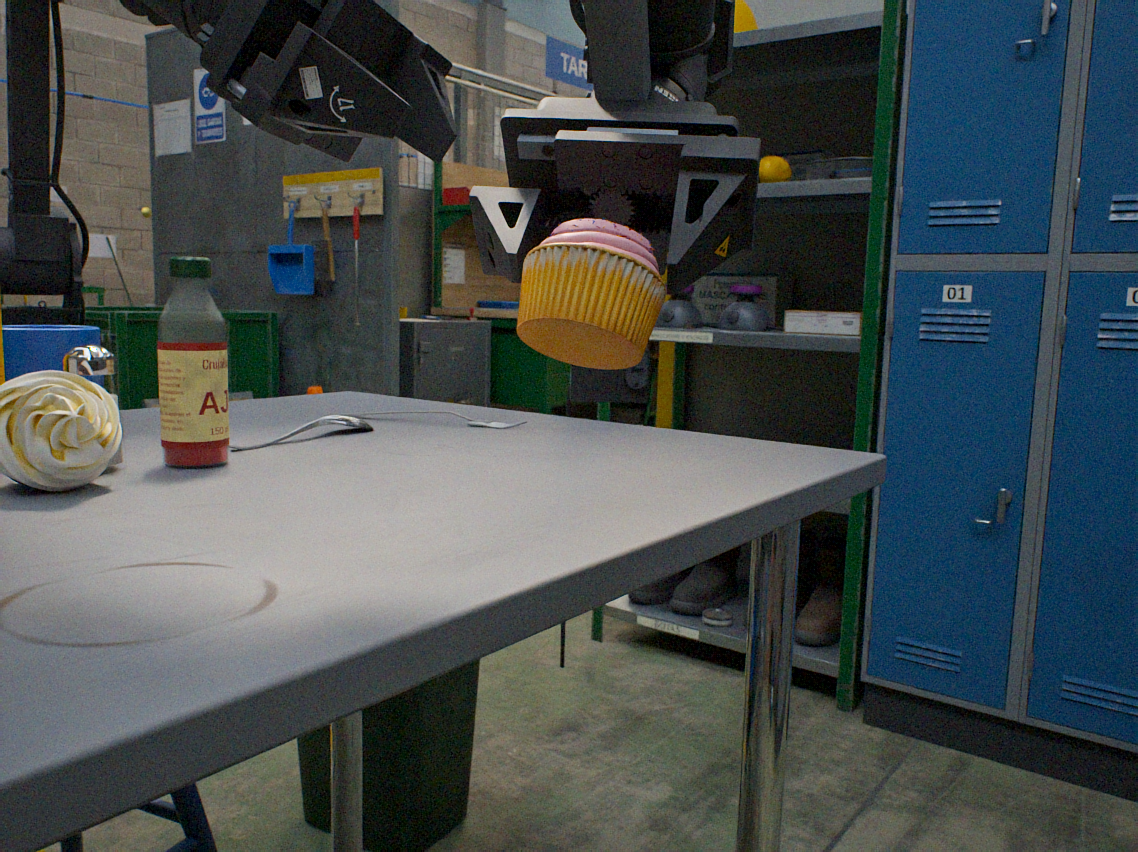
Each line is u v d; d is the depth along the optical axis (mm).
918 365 1816
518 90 4977
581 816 1596
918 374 1818
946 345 1782
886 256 1901
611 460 756
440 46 12528
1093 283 1628
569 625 2521
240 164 3845
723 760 1802
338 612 383
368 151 3395
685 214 389
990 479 1758
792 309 2427
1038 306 1682
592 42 423
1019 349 1708
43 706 291
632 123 412
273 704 315
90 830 1519
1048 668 1730
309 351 3699
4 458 565
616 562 480
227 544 480
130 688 306
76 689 304
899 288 1824
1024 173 1675
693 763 1788
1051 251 1662
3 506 550
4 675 313
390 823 1450
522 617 421
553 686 2124
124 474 651
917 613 1864
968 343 1758
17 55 882
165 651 338
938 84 1746
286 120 397
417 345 3925
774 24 2382
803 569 2316
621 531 527
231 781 1681
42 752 263
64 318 999
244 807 1598
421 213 4495
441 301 4578
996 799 1684
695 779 1728
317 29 402
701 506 596
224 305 4004
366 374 3516
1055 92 1634
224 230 3953
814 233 2373
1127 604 1644
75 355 639
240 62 396
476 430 904
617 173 413
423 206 4500
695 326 2289
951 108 1737
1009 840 1556
